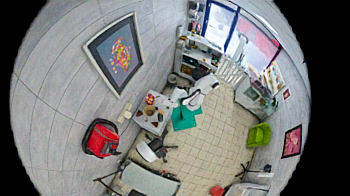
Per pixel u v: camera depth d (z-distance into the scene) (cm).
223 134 205.0
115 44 61.9
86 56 44.5
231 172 157.4
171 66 236.1
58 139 35.4
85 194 60.4
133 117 153.7
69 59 32.7
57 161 29.2
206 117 225.0
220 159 180.4
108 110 92.2
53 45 15.9
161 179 150.1
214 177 161.7
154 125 141.5
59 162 31.5
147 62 124.4
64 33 18.7
